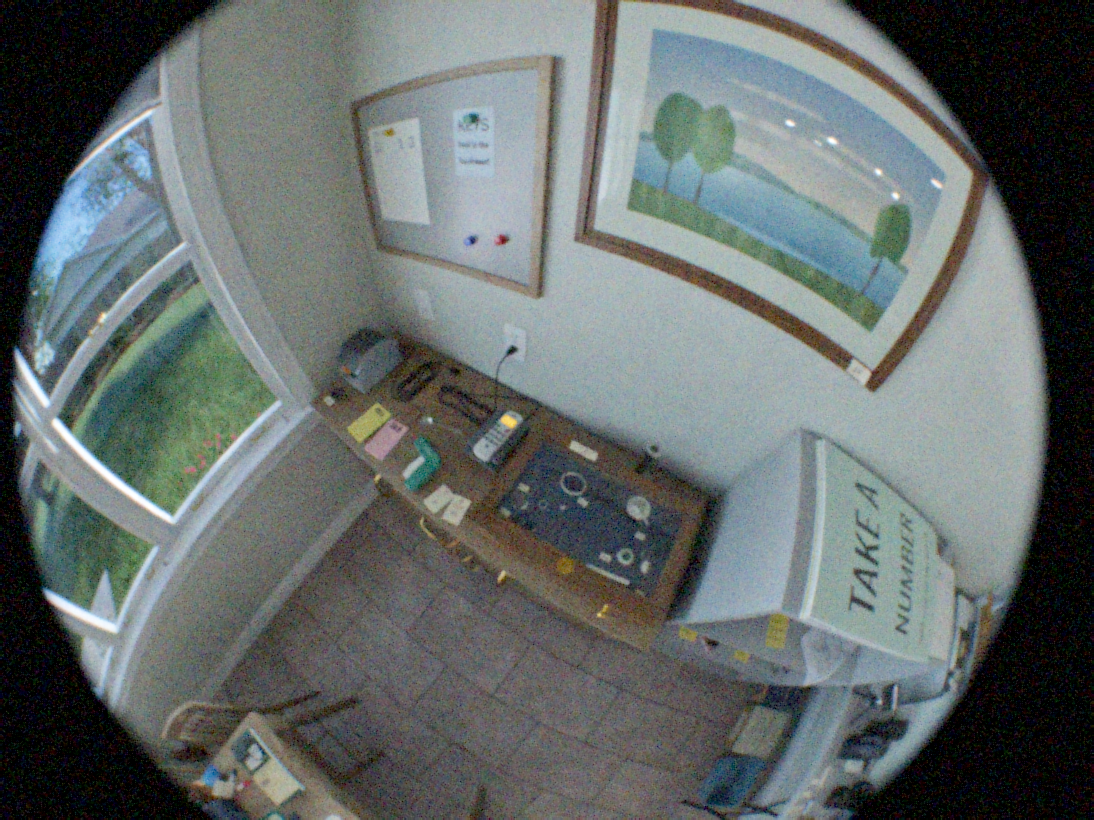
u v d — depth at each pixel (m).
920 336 0.195
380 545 1.414
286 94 0.326
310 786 0.225
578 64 0.264
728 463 0.657
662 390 0.644
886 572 0.245
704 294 0.448
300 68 0.290
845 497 0.349
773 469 0.507
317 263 0.759
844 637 0.220
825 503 0.346
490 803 0.597
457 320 0.895
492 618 1.238
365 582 1.283
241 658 0.831
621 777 0.691
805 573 0.295
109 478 0.289
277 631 1.012
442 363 1.029
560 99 0.326
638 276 0.500
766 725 0.662
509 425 0.830
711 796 0.485
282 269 0.663
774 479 0.485
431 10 0.215
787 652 0.464
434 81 0.353
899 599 0.203
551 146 0.401
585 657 1.126
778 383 0.456
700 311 0.473
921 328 0.188
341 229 0.766
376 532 1.456
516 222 0.543
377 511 1.529
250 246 0.534
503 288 0.704
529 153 0.420
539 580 0.624
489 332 0.850
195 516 0.637
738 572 0.436
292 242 0.645
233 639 0.799
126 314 0.277
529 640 1.179
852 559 0.279
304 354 0.876
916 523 0.283
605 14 0.164
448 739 0.832
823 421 0.428
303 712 0.538
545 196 0.471
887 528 0.296
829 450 0.411
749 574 0.398
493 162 0.463
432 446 0.828
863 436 0.374
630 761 0.751
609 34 0.194
